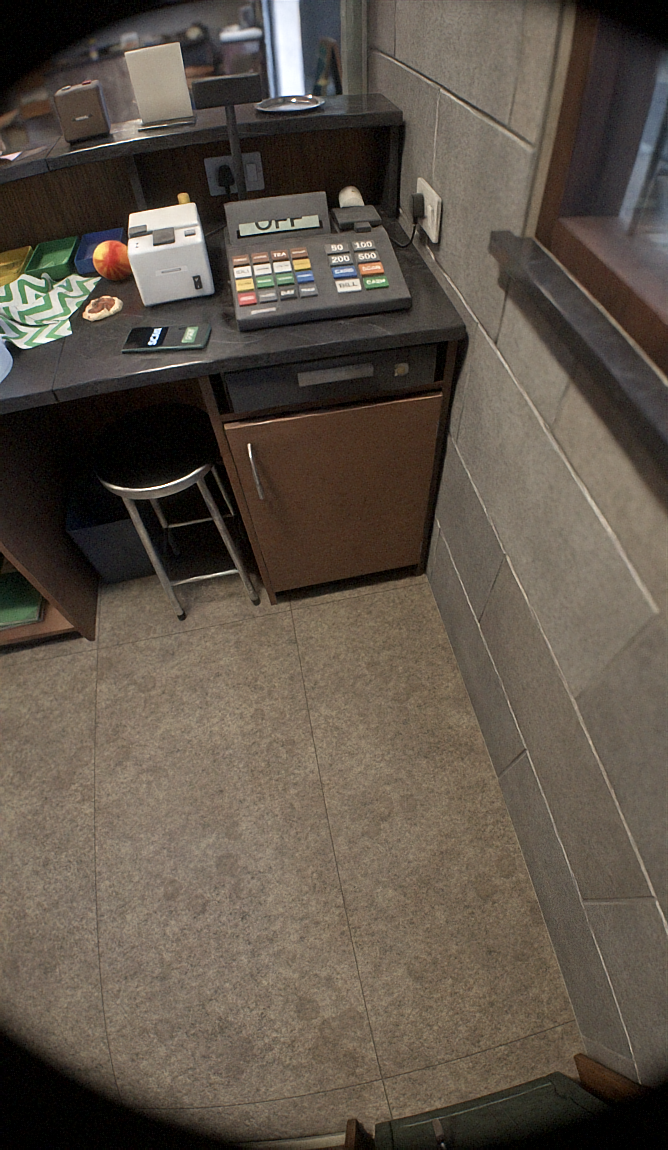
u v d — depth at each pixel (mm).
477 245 842
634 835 706
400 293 929
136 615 1608
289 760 1366
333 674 1502
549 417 738
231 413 1006
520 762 1136
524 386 793
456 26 695
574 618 781
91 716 1425
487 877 1208
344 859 1233
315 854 1238
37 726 1404
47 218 1102
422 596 1648
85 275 1062
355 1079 969
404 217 1178
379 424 1094
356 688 1478
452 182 876
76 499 1563
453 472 1215
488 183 751
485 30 624
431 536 1525
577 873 924
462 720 1427
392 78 1030
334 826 1275
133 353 886
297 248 955
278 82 2865
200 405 1656
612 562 654
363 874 1214
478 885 1198
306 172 1174
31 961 1073
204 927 1141
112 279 1019
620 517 621
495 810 1295
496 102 662
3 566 1538
